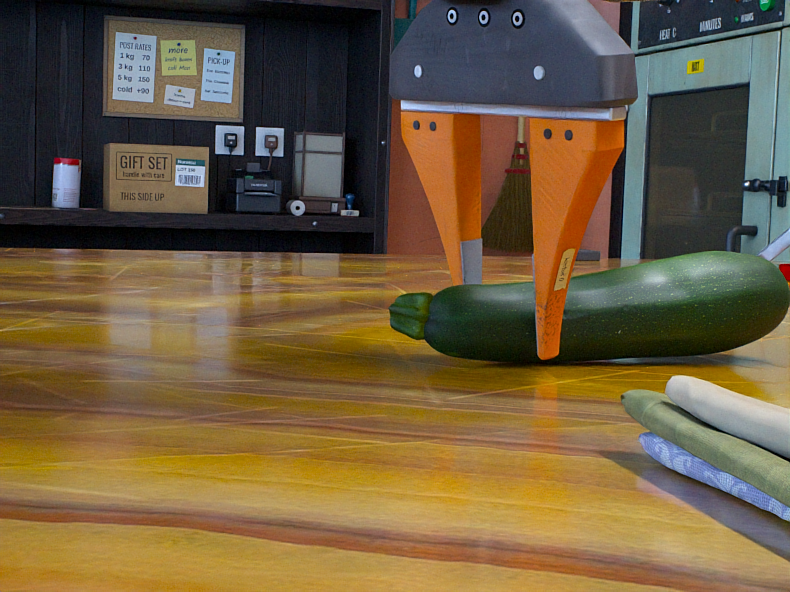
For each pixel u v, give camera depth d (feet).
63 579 0.833
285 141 12.527
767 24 6.447
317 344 2.106
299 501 1.060
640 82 7.737
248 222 11.357
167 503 1.039
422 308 1.905
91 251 4.519
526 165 13.108
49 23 11.781
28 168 11.847
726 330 1.993
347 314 2.614
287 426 1.386
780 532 1.013
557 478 1.178
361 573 0.869
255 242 12.534
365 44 12.035
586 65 1.680
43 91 11.822
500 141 13.237
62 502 1.030
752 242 6.565
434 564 0.895
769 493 0.992
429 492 1.107
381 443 1.311
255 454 1.238
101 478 1.117
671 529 1.011
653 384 1.787
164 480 1.118
